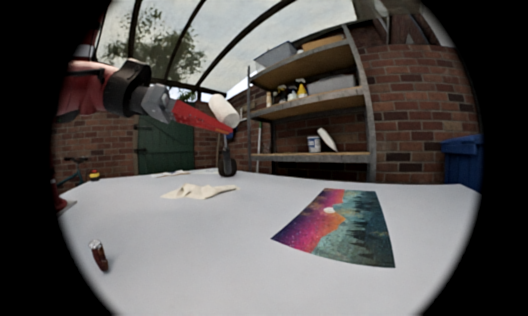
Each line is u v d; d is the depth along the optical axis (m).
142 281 0.065
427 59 0.310
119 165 0.967
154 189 0.460
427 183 0.468
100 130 0.722
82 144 0.502
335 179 0.997
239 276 0.120
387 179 0.707
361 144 0.841
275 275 0.122
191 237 0.191
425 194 0.214
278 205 0.358
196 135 1.865
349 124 0.894
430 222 0.106
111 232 0.114
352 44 0.502
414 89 0.485
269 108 0.956
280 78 1.119
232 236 0.210
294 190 0.496
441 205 0.123
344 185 0.497
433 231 0.083
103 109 0.102
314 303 0.074
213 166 2.105
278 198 0.416
